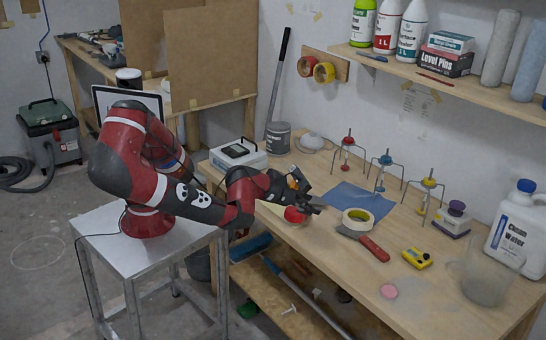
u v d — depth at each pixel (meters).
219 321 2.073
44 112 3.197
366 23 1.715
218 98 2.428
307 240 1.565
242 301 2.365
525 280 1.432
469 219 1.590
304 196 1.556
